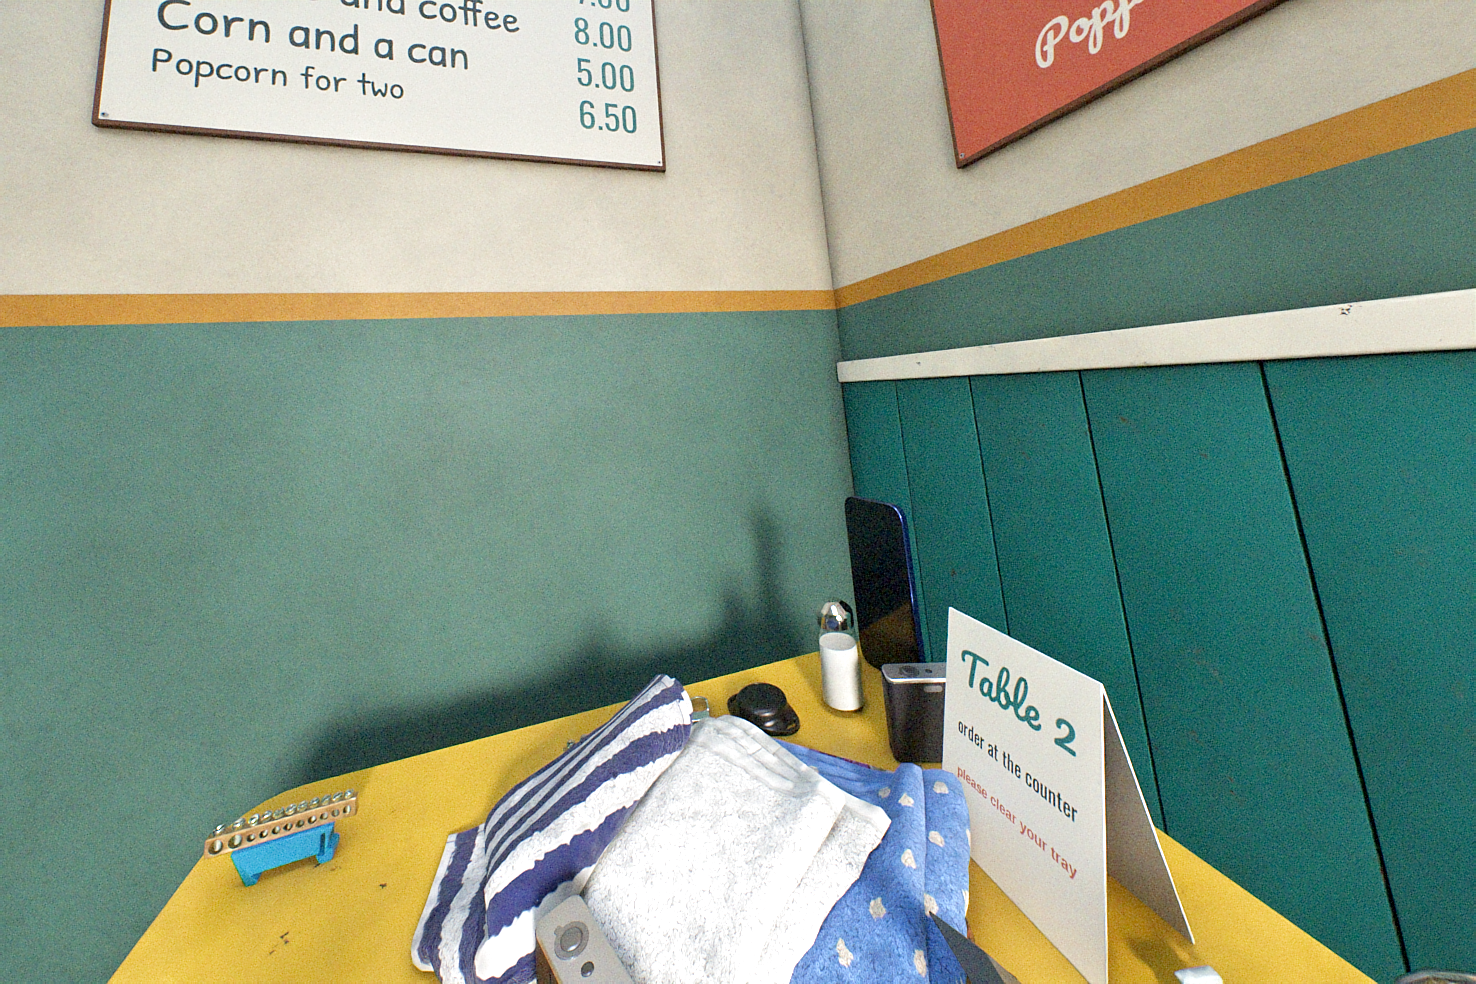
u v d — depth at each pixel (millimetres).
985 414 685
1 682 557
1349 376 385
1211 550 464
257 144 726
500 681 717
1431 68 355
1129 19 516
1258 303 439
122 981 266
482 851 321
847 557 935
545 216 851
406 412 733
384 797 379
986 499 687
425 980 256
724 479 879
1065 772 261
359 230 752
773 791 299
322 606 663
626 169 912
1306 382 406
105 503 609
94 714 577
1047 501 607
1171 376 490
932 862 262
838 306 1010
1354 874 388
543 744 424
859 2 932
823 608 454
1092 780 250
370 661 670
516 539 754
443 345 764
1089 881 242
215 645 621
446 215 797
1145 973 236
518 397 787
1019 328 648
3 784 546
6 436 590
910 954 220
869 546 503
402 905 296
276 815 327
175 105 690
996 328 679
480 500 746
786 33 1097
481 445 759
